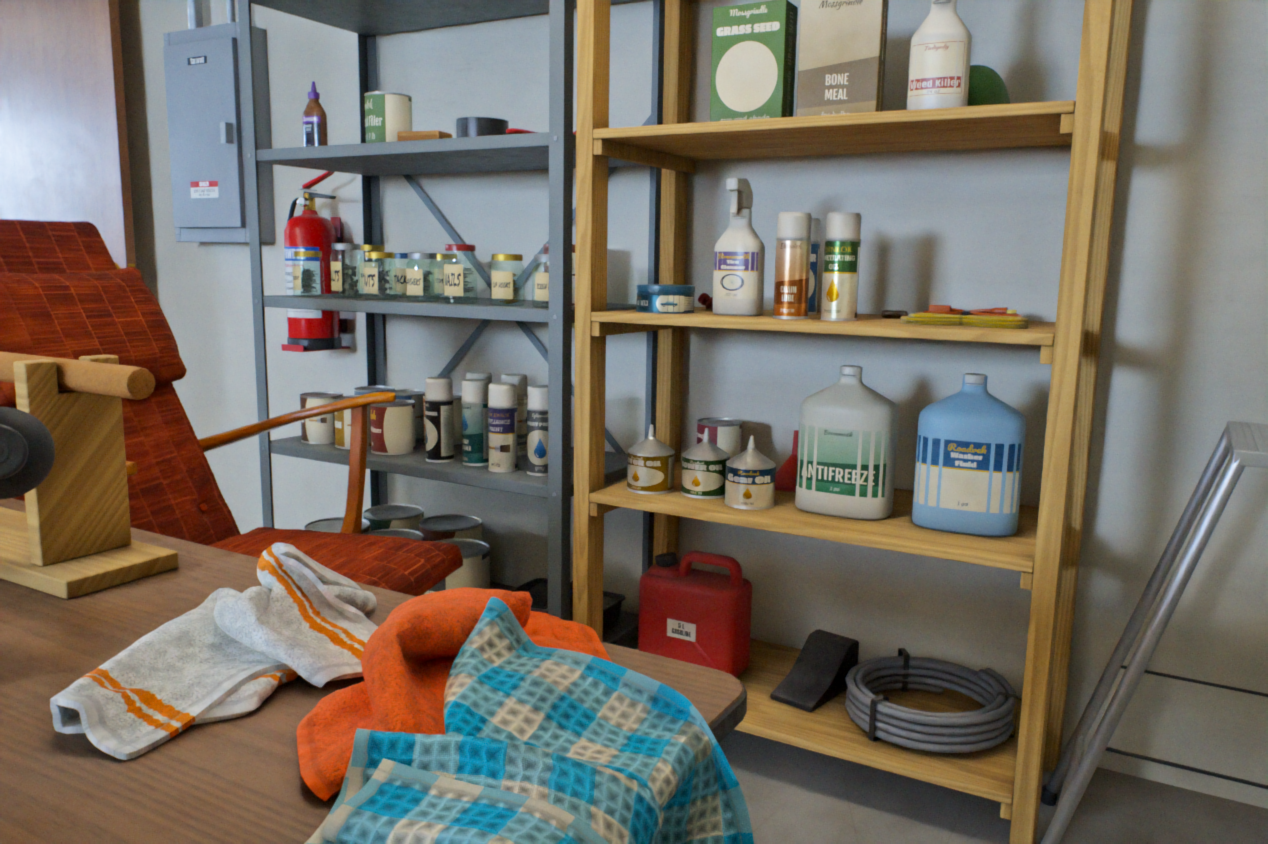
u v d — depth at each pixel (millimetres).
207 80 2886
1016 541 1718
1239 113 1729
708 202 2261
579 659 600
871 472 1821
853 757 1800
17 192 3442
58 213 3336
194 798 496
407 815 450
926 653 2148
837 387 1861
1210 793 1902
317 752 536
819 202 2130
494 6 2339
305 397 2480
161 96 3170
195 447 1910
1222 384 1799
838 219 1776
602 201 1952
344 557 1695
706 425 2140
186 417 1919
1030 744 1636
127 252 3187
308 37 2814
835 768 1975
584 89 1891
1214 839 1752
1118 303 1866
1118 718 1421
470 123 2091
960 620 2101
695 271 2302
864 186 2077
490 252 2594
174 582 823
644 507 1953
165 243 3262
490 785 477
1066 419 1539
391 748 487
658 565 2164
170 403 1890
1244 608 1830
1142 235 1830
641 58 2296
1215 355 1798
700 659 2096
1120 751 1429
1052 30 1859
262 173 2928
